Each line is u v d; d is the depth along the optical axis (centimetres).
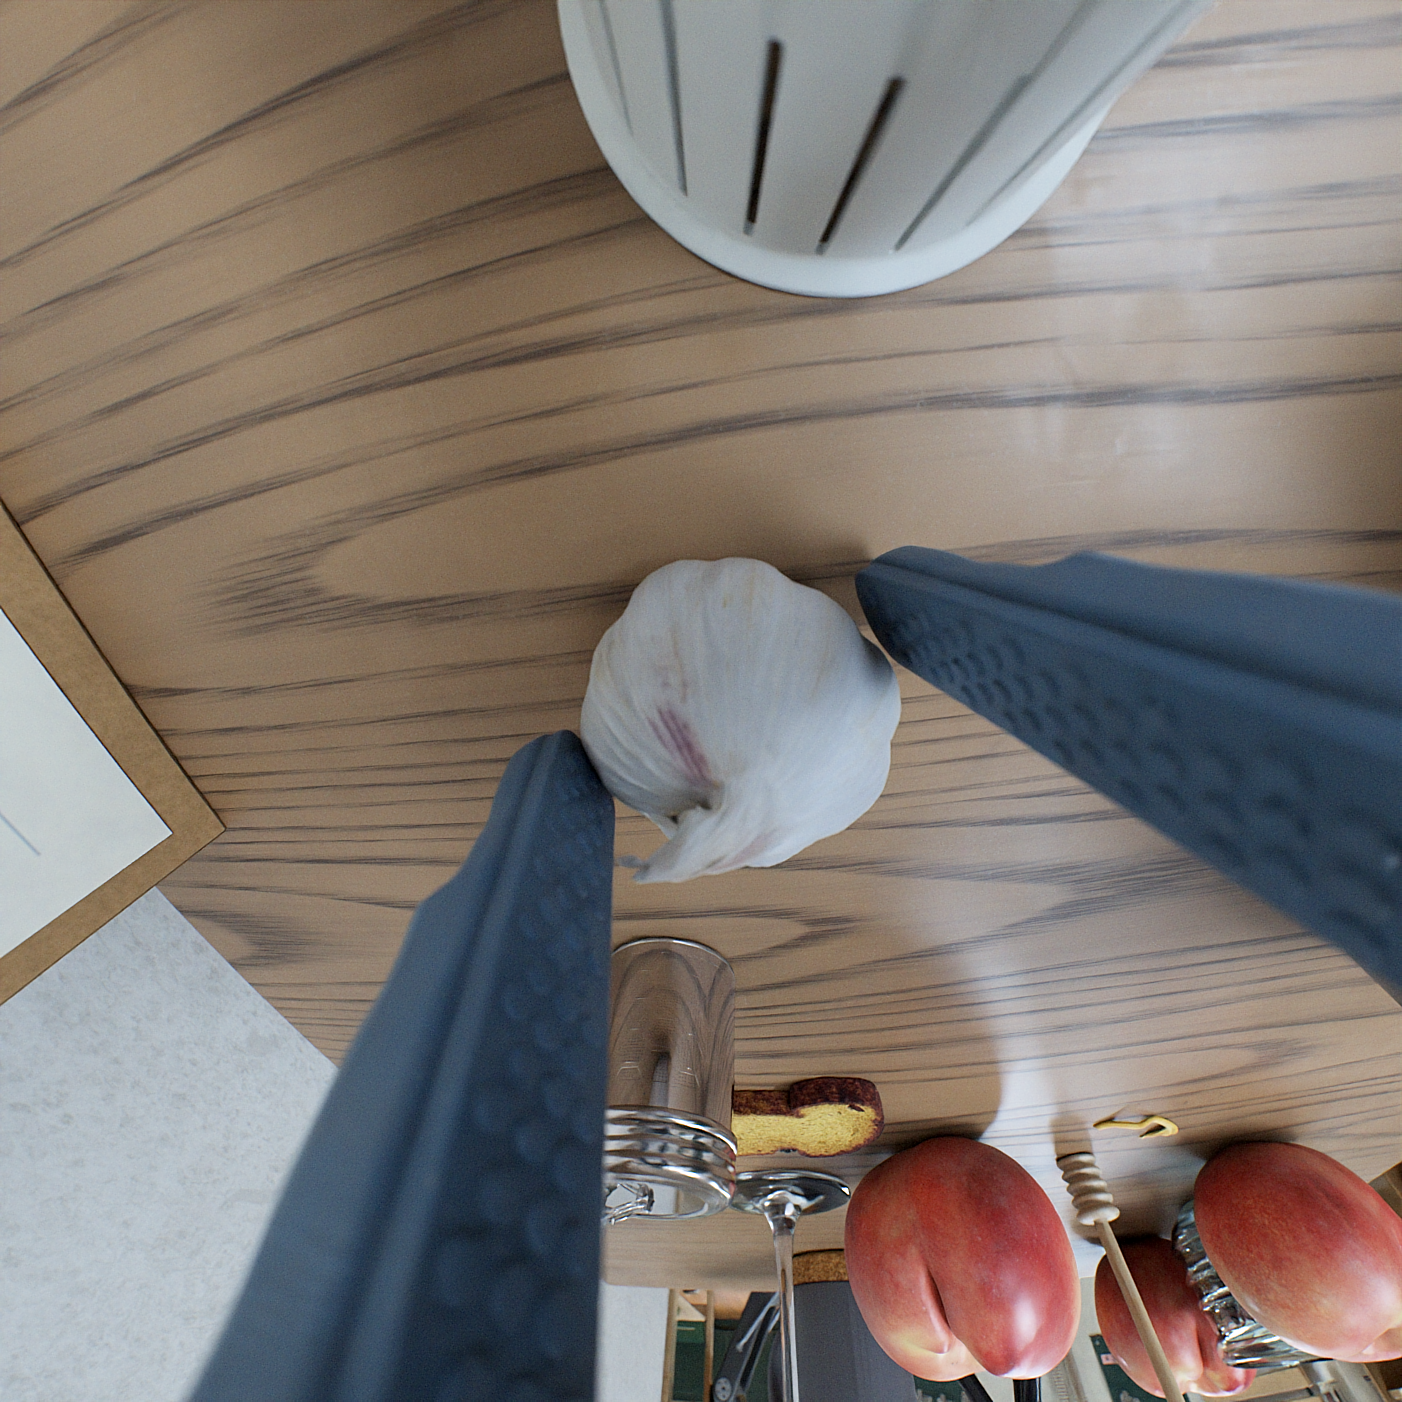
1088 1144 23.0
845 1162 24.1
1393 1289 16.3
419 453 9.0
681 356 8.2
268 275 7.6
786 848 7.5
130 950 16.0
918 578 6.8
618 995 13.7
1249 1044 18.1
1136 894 13.8
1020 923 14.4
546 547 9.8
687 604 7.3
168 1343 14.3
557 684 11.2
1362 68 5.7
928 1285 16.9
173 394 8.5
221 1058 18.3
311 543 9.8
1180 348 7.6
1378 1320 16.2
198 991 18.0
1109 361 7.8
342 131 6.7
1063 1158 23.6
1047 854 13.1
